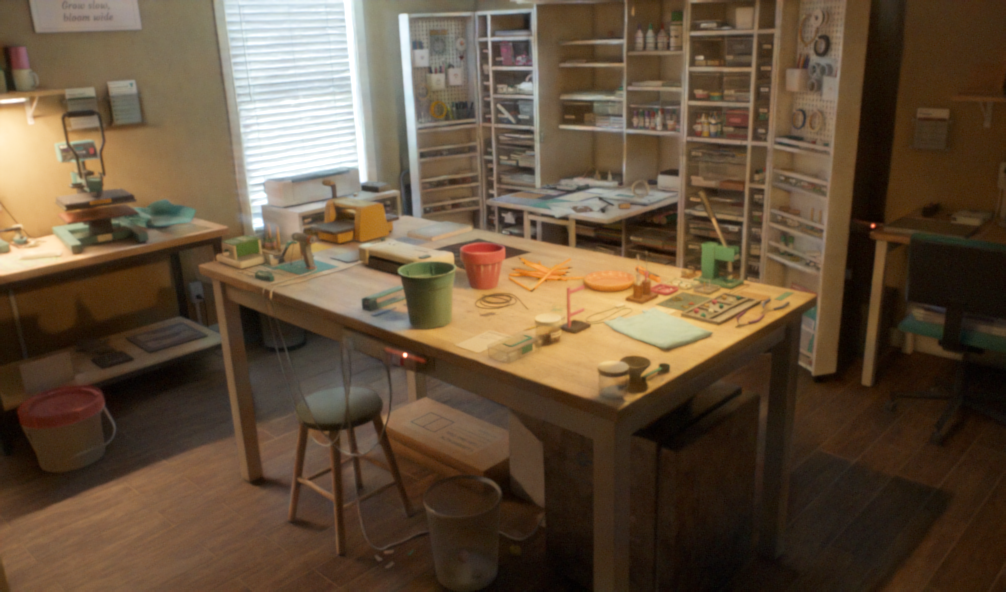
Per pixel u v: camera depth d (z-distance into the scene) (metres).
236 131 4.706
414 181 5.271
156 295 4.562
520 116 5.097
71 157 3.914
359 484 3.208
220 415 3.888
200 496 3.206
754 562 2.683
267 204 4.871
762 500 2.656
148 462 3.482
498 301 2.503
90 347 4.126
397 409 3.608
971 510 2.912
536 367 2.008
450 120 5.287
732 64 4.076
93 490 3.281
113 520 3.069
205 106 4.561
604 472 1.889
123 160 4.297
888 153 4.162
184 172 4.545
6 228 3.759
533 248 3.082
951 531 2.799
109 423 3.854
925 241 3.202
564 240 5.371
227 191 4.750
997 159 3.832
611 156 5.332
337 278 2.808
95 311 4.339
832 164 3.575
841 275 3.758
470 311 2.423
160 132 4.409
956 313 3.193
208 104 4.571
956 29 3.818
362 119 5.328
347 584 2.658
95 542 2.938
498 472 3.144
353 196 5.002
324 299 2.591
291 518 3.005
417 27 5.058
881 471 3.182
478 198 5.468
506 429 3.638
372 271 2.873
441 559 2.737
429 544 2.847
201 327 4.427
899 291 4.293
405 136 5.614
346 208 3.367
